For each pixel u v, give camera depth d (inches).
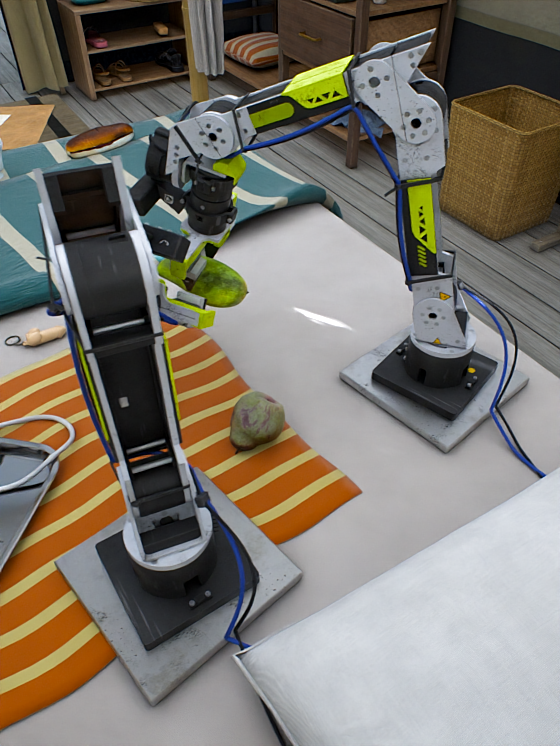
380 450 33.83
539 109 90.64
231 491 31.80
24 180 57.38
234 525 29.65
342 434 34.70
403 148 27.66
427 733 19.44
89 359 18.13
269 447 33.92
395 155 113.19
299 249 48.92
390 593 23.18
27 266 46.81
